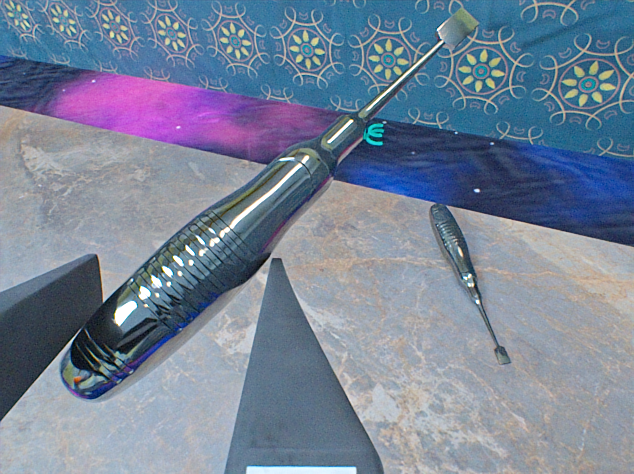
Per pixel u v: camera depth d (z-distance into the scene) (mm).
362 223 555
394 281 490
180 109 782
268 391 79
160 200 616
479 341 433
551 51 549
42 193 648
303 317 111
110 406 417
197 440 390
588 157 607
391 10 596
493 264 495
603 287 463
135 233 575
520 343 428
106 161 690
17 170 693
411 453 369
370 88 685
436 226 506
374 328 452
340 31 644
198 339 459
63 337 136
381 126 675
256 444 66
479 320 448
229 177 638
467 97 631
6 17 920
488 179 593
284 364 88
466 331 441
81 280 147
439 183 595
